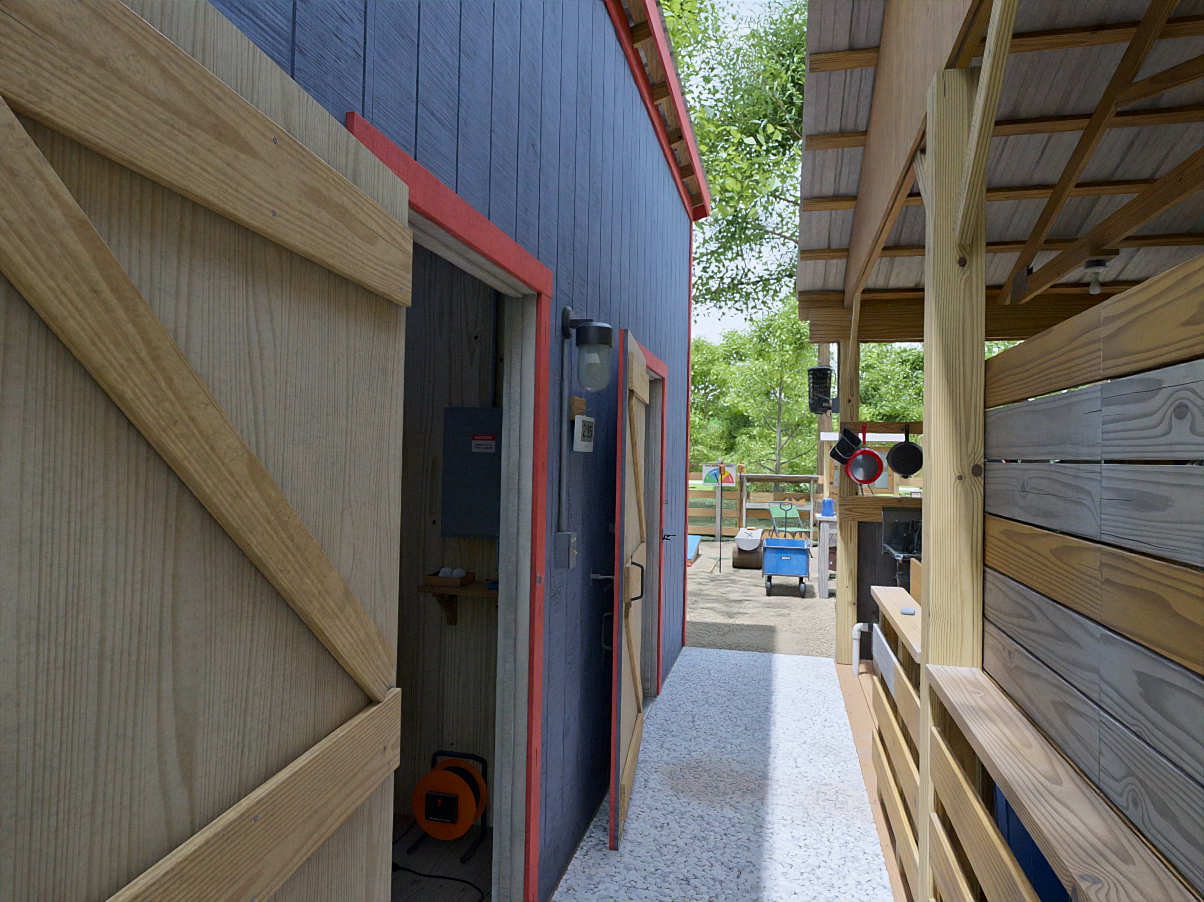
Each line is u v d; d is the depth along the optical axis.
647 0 3.370
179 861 0.784
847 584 5.644
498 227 2.035
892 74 3.319
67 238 0.633
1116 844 1.150
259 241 0.939
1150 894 1.018
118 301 0.690
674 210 5.244
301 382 1.043
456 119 1.767
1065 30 3.664
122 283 0.694
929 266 2.242
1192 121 4.084
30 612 0.626
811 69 3.994
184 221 0.803
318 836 1.073
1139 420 1.222
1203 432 1.035
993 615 2.041
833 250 5.537
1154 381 1.174
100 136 0.665
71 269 0.638
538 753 2.381
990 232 5.206
